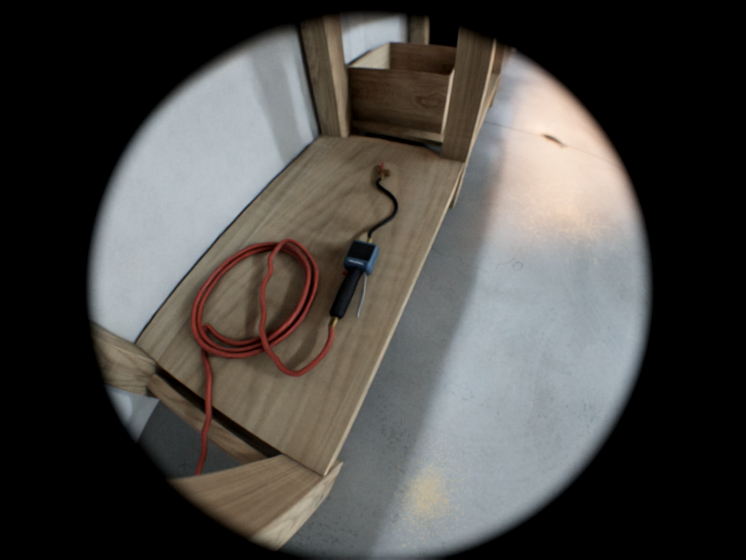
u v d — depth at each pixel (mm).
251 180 720
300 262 596
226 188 650
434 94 751
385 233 638
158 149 445
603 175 1037
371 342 499
